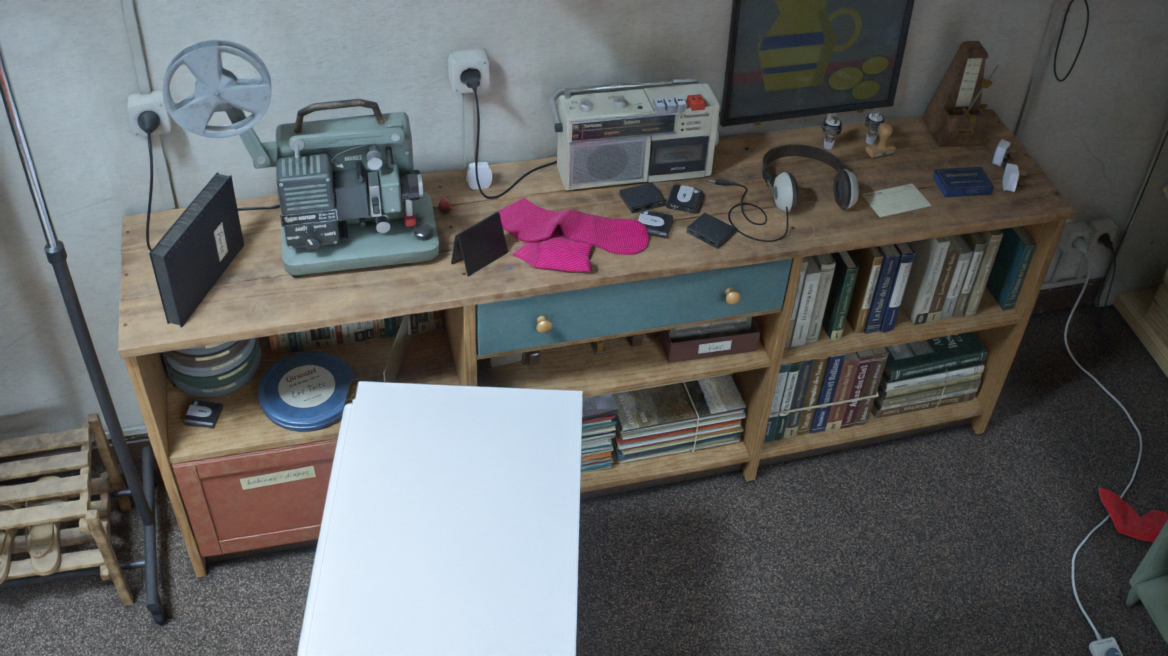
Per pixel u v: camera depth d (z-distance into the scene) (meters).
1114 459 2.904
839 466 2.866
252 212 2.326
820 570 2.653
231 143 2.277
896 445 2.918
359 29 2.182
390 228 2.234
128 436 2.727
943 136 2.548
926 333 2.629
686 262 2.268
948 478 2.849
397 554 1.916
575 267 2.216
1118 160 2.943
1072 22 2.587
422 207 2.280
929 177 2.491
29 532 2.445
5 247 2.294
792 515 2.759
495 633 1.821
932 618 2.568
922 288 2.579
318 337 2.506
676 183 2.436
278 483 2.428
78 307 2.101
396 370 2.469
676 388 2.748
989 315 2.678
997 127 2.639
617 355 2.546
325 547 1.919
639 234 2.301
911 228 2.369
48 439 2.438
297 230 2.122
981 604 2.595
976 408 2.897
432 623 1.829
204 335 2.086
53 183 2.226
